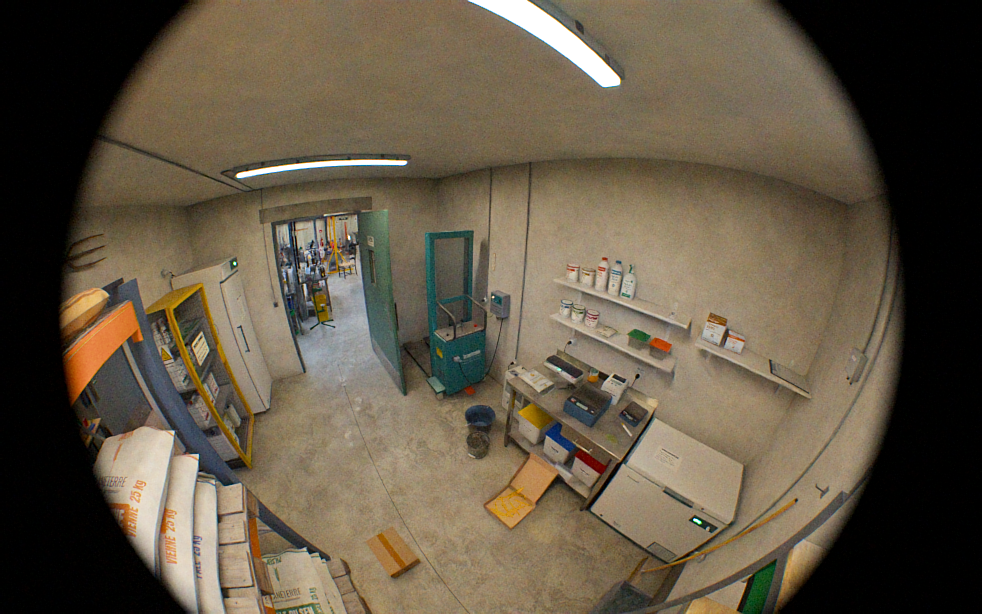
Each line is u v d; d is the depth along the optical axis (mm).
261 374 2357
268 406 2251
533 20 278
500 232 2737
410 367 3585
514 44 442
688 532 814
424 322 4296
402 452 2185
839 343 332
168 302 924
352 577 934
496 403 2961
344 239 12407
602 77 455
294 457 1826
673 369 1483
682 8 136
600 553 1183
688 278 1311
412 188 3411
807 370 606
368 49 412
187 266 1567
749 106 310
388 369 3307
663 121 713
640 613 321
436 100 845
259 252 2343
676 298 1407
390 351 2962
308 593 497
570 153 1645
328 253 8458
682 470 1051
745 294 989
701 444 1192
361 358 3695
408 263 3780
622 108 725
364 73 540
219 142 606
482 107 934
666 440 1313
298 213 2537
